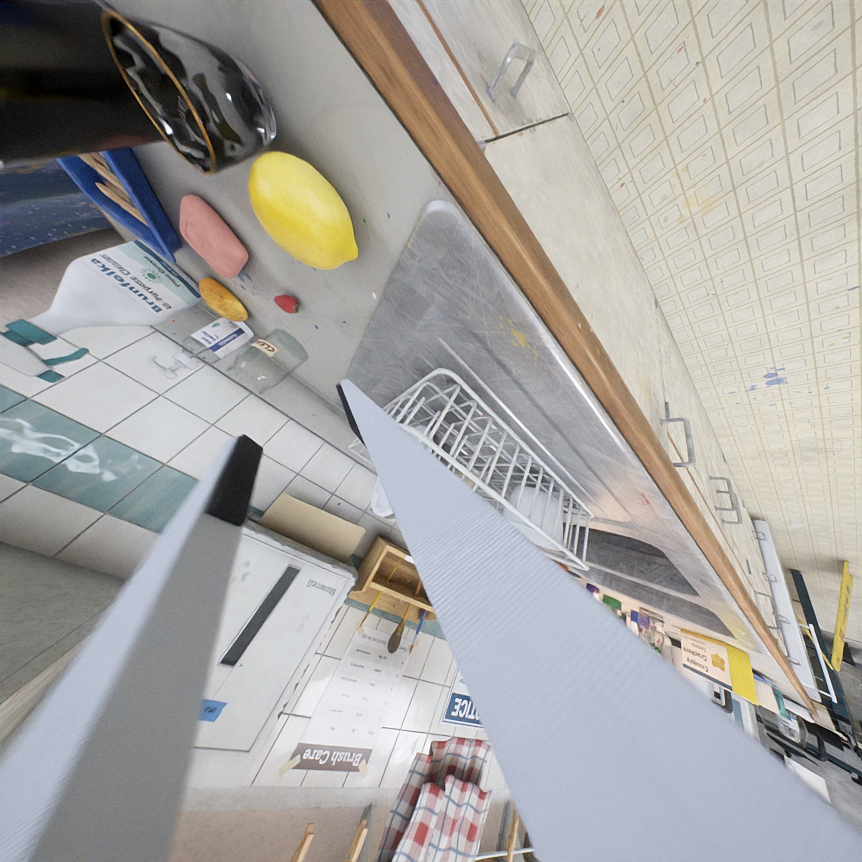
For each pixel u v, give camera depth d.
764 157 0.479
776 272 0.593
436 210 0.137
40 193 0.386
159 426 0.429
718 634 0.653
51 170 0.390
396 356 0.290
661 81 0.466
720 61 0.425
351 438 0.620
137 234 0.295
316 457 0.575
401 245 0.169
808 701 0.852
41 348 0.368
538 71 0.380
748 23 0.390
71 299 0.305
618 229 0.524
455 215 0.135
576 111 0.543
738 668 0.668
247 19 0.110
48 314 0.297
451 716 0.639
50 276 0.391
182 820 0.362
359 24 0.096
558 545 0.290
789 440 0.908
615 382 0.191
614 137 0.547
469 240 0.142
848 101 0.401
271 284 0.291
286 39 0.110
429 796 0.382
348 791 0.483
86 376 0.390
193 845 0.363
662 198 0.586
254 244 0.244
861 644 1.925
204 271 0.349
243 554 0.383
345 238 0.156
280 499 0.472
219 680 0.340
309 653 0.407
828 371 0.695
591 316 0.274
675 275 0.690
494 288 0.159
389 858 0.359
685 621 0.718
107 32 0.095
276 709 0.368
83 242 0.421
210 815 0.378
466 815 0.419
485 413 0.306
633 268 0.536
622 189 0.606
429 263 0.167
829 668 1.275
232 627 0.359
